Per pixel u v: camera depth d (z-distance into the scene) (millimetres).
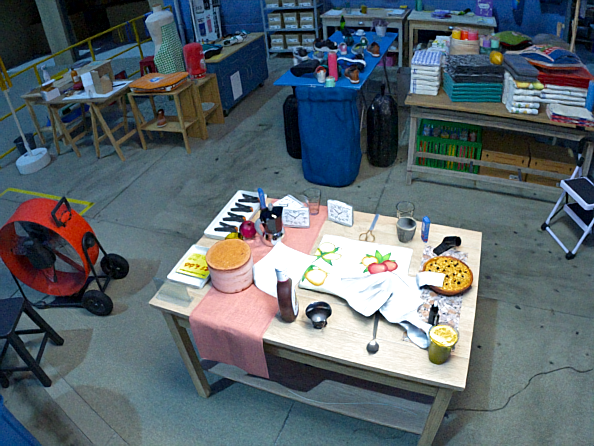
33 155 4679
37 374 2204
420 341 1367
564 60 2538
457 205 3110
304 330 1482
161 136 4761
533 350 2041
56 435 2016
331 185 3486
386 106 3309
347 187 3474
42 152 4697
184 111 4457
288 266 1736
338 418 1954
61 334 2592
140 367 2333
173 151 4420
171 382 2234
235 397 2120
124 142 4815
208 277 1732
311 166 3419
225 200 3550
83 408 2143
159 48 4199
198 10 4802
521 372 1957
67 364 2394
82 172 4372
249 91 5183
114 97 4278
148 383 2242
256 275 1699
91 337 2548
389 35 4486
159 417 2069
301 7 5931
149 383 2241
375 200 3287
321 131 3210
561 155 3050
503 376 1963
